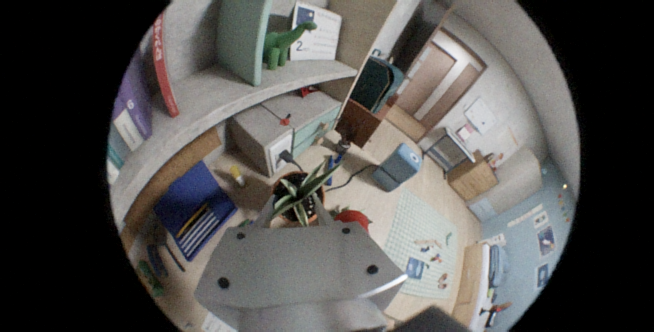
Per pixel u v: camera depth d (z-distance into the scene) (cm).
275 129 28.0
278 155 30.0
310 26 13.3
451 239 137.1
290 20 17.3
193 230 17.2
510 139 120.9
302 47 23.3
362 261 6.1
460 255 125.3
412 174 38.2
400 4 44.9
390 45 96.5
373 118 53.1
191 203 19.0
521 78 53.4
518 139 107.9
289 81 17.6
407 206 142.7
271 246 6.4
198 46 8.4
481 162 151.8
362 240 8.0
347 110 56.5
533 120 68.2
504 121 116.8
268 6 6.2
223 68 14.5
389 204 45.7
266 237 7.1
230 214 23.9
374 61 49.0
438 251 119.1
